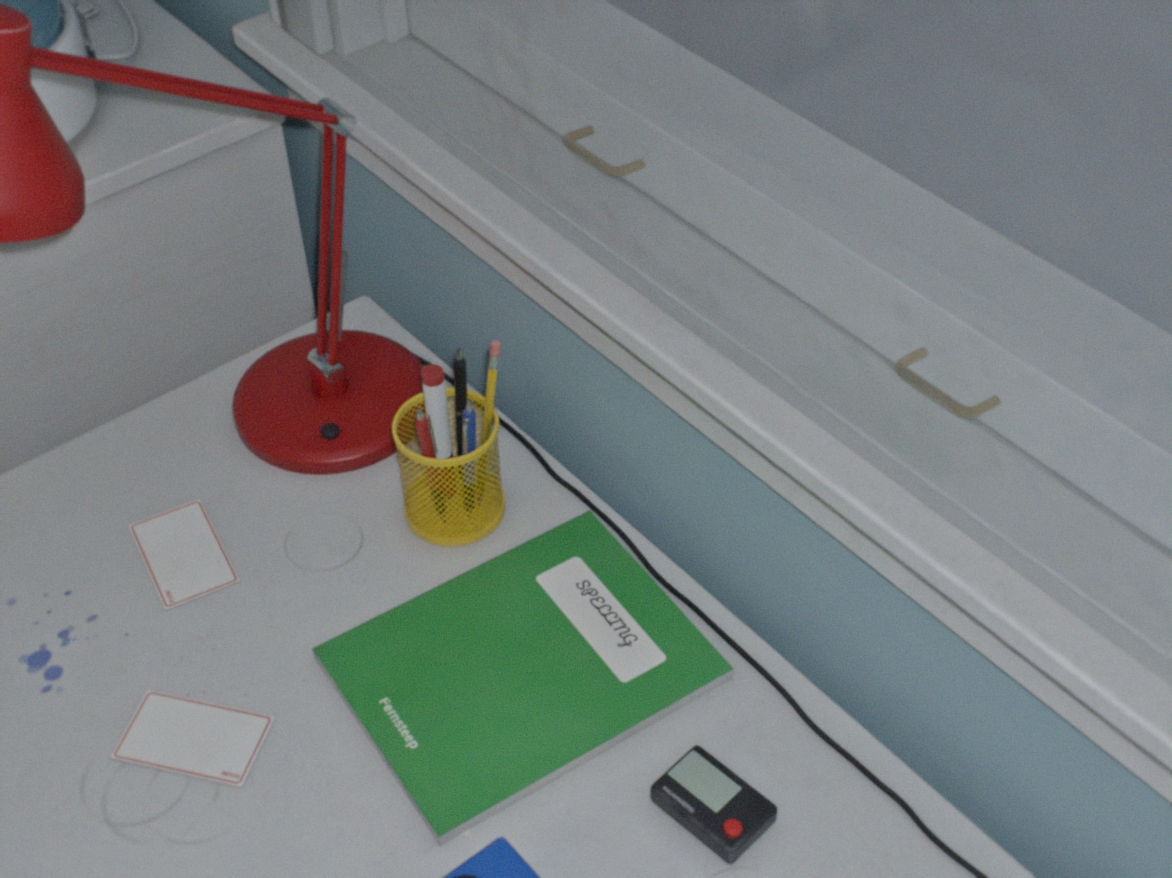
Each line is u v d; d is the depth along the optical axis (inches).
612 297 42.99
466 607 46.06
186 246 56.40
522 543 47.86
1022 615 34.82
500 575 46.92
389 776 42.44
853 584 42.64
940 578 36.05
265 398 52.20
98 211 53.15
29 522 49.36
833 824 41.18
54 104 51.41
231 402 53.20
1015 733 39.90
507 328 52.14
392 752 42.47
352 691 43.95
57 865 40.68
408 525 48.88
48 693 44.61
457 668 44.47
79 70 39.42
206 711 44.01
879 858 40.45
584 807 41.66
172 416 52.75
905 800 41.67
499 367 54.06
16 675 45.08
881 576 41.38
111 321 56.06
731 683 44.49
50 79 50.86
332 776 42.47
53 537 48.89
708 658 44.59
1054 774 39.39
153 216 54.74
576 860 40.54
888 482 37.81
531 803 41.77
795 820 41.29
